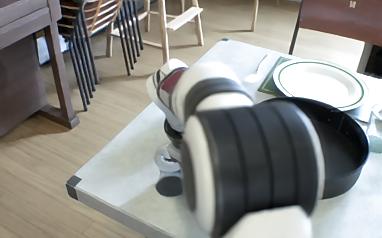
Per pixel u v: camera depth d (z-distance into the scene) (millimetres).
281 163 176
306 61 1079
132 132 840
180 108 275
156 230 635
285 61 1117
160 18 2289
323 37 3020
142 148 797
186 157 194
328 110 849
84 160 1800
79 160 1799
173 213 661
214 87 245
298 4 3633
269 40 2935
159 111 906
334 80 1025
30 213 1529
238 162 173
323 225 643
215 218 182
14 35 1448
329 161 771
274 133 182
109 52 2624
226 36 2971
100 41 2851
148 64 2574
